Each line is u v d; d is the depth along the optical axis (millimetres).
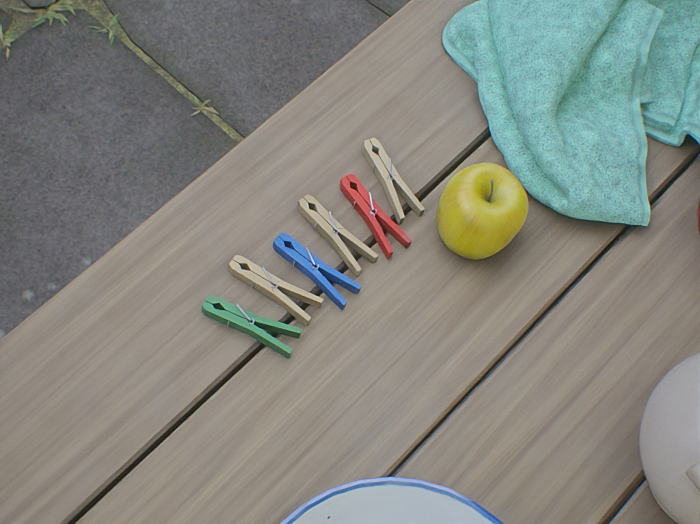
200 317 1041
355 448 1015
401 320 1068
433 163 1138
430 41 1193
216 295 1051
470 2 1219
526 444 1040
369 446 1018
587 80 1161
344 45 2165
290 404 1022
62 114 2024
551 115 1111
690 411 946
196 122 2057
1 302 1877
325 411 1024
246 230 1081
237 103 2083
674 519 1029
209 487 984
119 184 1988
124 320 1030
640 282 1120
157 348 1024
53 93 2037
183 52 2107
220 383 1031
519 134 1141
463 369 1059
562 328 1089
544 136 1107
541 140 1107
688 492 948
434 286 1087
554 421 1052
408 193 1109
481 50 1163
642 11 1163
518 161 1132
